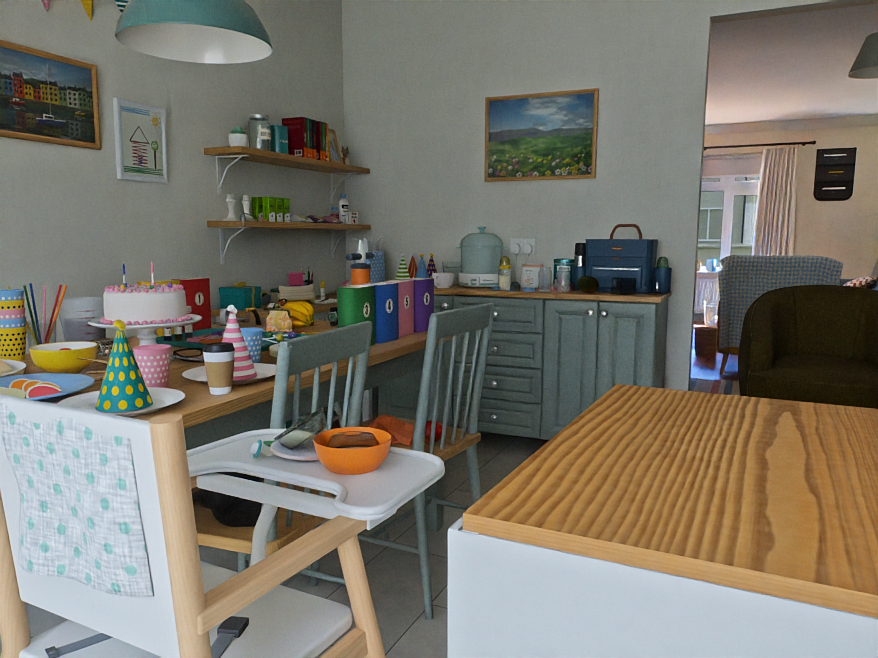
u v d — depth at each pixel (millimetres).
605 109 3520
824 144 8235
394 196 4068
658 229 3487
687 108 3363
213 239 3211
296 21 3676
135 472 742
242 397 1479
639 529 728
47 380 1554
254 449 1210
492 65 3730
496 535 755
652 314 3123
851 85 6391
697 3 3290
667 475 892
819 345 3761
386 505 986
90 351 1698
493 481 3121
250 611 1020
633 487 850
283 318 2436
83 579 804
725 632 659
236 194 3334
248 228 3427
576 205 3640
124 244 2764
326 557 2383
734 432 1089
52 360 1646
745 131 8546
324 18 3904
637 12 3402
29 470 826
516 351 3412
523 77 3670
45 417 799
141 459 732
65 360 1655
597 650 719
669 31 3354
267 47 1853
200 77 3080
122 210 2746
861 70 4485
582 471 907
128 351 1358
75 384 1508
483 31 3727
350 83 4093
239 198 3355
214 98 3165
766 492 835
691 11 3304
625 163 3512
